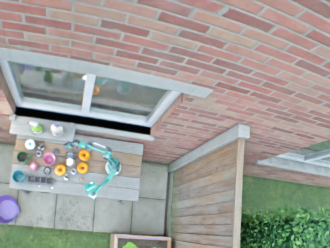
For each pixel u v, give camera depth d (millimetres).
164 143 3017
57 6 999
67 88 2831
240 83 1735
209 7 1087
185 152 3350
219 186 2666
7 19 1015
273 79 1671
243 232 3082
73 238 3299
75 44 1284
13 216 2957
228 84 1752
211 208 2763
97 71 1559
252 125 2438
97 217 3466
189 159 3291
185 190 3423
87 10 1052
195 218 3068
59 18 1076
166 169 3956
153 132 2673
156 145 3094
